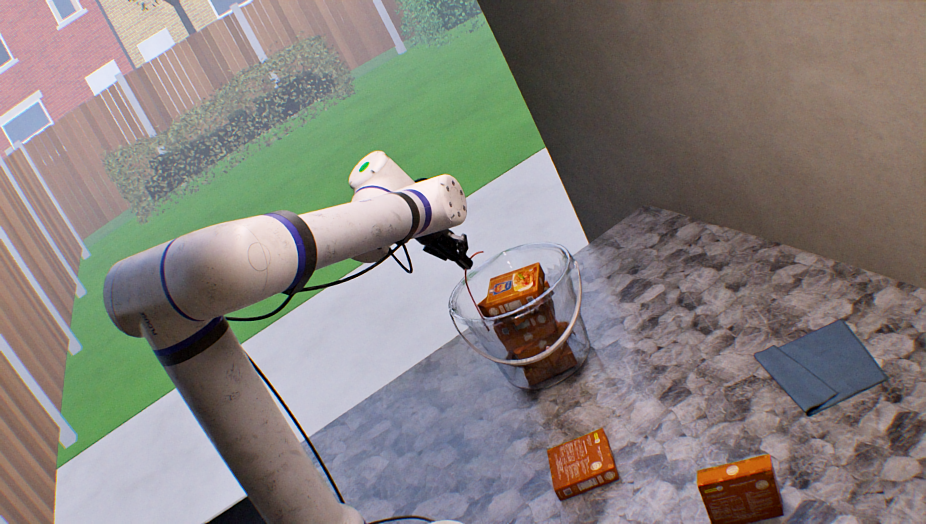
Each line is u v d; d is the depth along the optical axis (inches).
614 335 78.39
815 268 71.96
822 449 53.67
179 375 42.53
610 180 129.92
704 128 98.41
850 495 48.88
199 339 42.08
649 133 110.86
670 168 111.47
